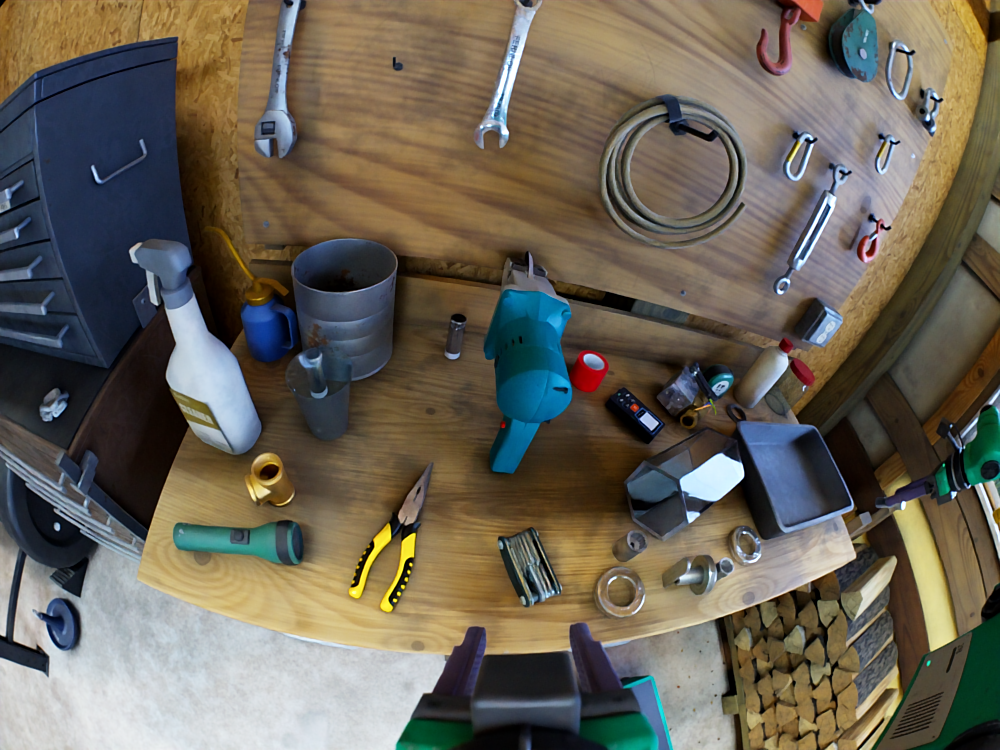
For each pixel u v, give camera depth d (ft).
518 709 0.251
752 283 2.039
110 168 0.764
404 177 1.550
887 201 1.410
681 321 2.389
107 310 1.033
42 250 0.559
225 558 1.044
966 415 1.671
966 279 1.607
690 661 3.411
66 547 1.669
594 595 1.319
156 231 1.291
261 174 1.405
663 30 1.006
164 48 0.672
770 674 2.515
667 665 3.365
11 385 0.694
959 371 1.815
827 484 2.018
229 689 2.092
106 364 1.076
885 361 2.818
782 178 1.488
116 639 1.710
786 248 1.826
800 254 1.721
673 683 3.188
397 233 1.766
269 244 1.705
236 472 1.298
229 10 0.896
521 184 1.619
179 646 2.141
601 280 2.040
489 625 1.177
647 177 1.581
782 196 1.571
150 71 0.685
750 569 1.521
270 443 1.444
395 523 1.332
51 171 0.406
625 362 2.449
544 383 1.300
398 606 1.150
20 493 1.092
